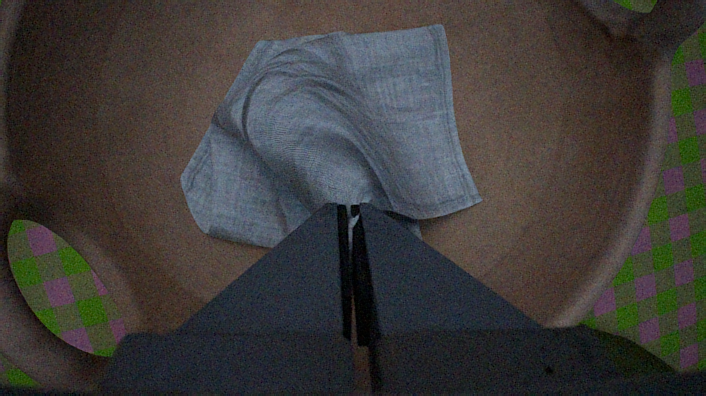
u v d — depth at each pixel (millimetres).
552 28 216
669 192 290
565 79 220
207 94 249
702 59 281
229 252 246
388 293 70
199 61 244
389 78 247
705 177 291
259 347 54
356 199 104
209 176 251
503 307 66
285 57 200
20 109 165
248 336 56
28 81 168
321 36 247
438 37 246
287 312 65
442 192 252
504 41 238
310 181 120
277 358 53
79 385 138
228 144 244
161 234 227
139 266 208
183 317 206
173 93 240
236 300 67
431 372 51
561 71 220
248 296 68
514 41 235
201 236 242
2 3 150
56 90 184
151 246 220
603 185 198
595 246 189
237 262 245
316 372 51
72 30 183
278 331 61
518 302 204
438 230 258
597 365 51
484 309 66
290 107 151
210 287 228
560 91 223
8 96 158
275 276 73
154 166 235
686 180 290
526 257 219
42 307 268
